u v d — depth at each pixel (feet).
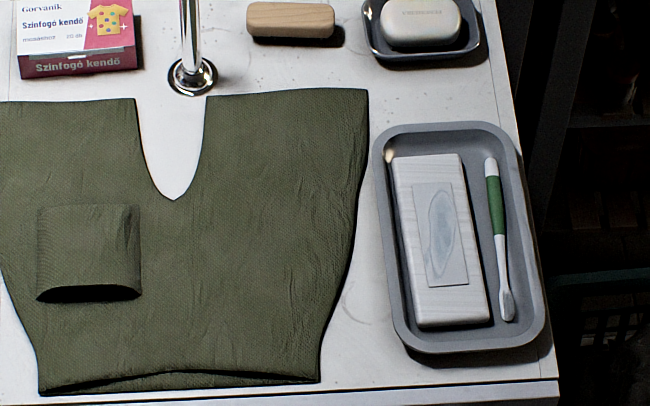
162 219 5.471
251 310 5.293
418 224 5.445
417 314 5.269
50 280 5.253
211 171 5.581
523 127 9.357
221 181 5.555
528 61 9.625
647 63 7.686
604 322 8.017
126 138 5.651
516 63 6.717
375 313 5.327
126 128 5.674
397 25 5.837
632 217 8.317
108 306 5.278
